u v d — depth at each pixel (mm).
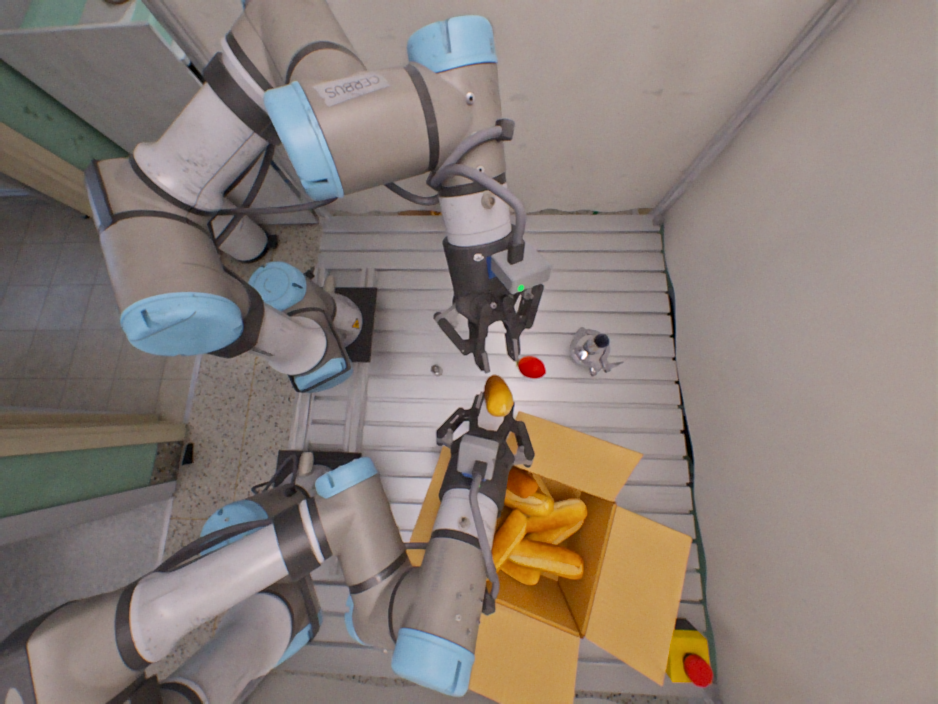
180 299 224
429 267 724
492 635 424
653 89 462
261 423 1583
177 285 227
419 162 209
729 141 514
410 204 738
